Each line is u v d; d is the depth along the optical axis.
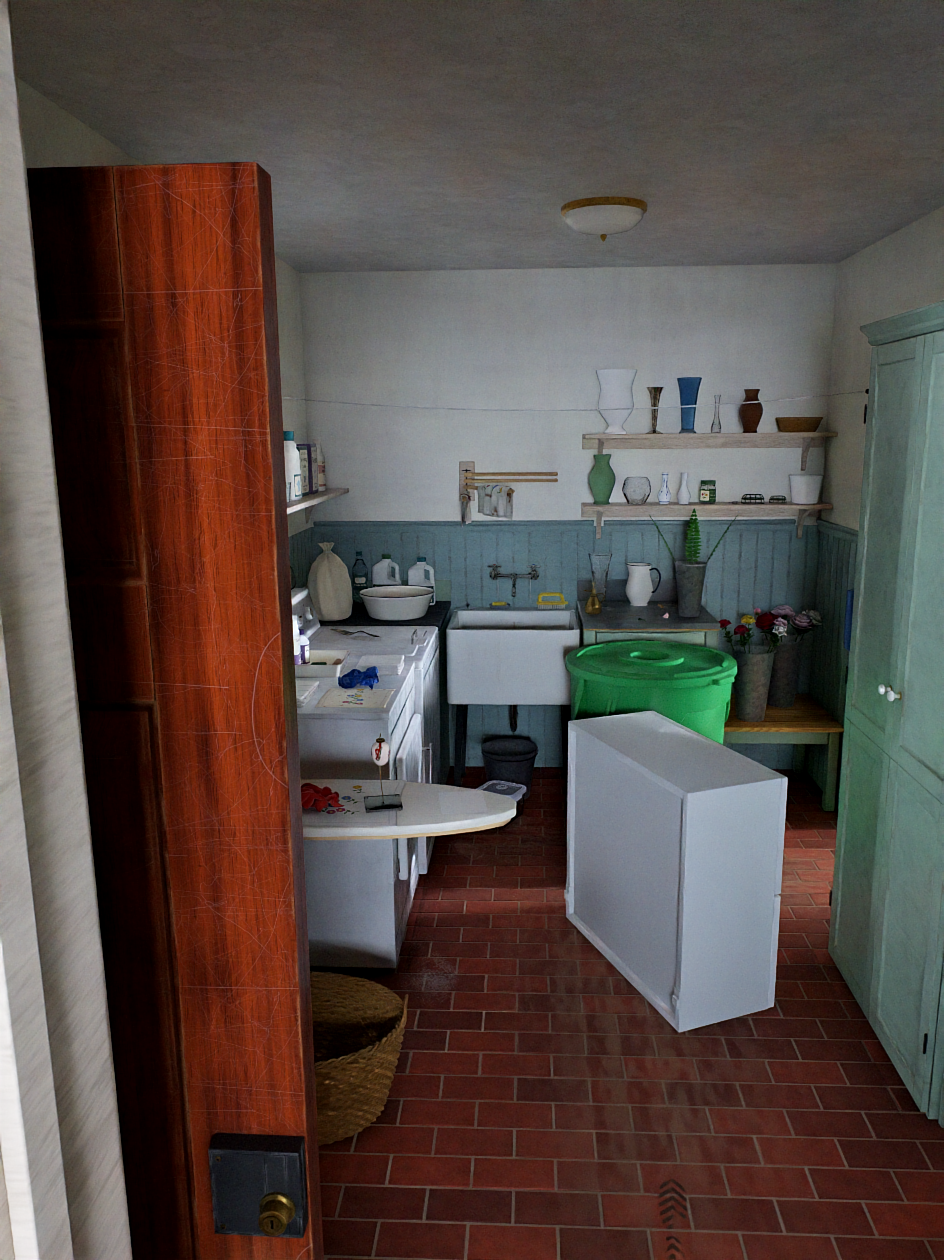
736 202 3.340
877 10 1.812
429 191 3.148
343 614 4.477
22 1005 0.441
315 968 3.258
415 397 4.821
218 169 0.714
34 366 0.474
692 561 4.427
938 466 2.438
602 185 3.091
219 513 0.768
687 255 4.350
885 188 3.162
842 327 4.514
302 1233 0.877
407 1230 2.186
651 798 2.964
